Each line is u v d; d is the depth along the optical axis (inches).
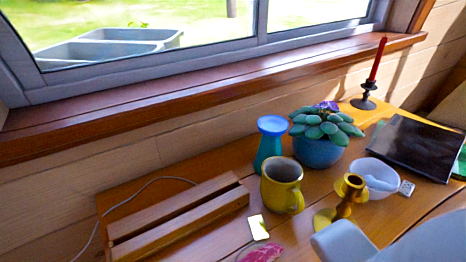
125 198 21.01
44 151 17.06
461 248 4.24
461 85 48.15
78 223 22.16
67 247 22.84
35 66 18.10
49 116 17.37
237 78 22.73
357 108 33.21
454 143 25.37
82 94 20.20
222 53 25.29
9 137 15.33
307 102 31.42
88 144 19.06
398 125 28.20
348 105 33.93
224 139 26.73
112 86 21.05
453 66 52.39
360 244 10.52
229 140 27.23
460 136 26.36
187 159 25.00
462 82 48.97
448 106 48.13
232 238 17.86
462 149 25.07
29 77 18.20
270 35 29.14
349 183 15.19
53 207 20.12
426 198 20.63
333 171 23.38
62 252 22.84
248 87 22.73
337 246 10.59
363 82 36.27
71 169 19.33
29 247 20.90
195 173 23.32
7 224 19.04
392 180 20.18
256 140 27.52
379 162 21.28
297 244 17.43
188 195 19.39
